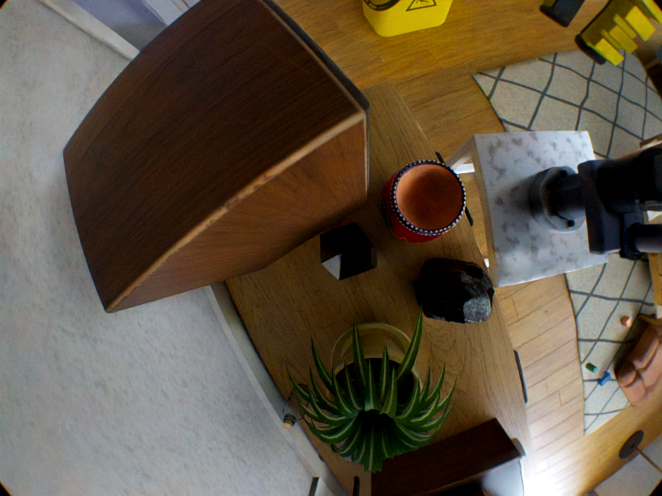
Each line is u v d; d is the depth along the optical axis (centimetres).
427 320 37.4
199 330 33.7
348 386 21.7
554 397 85.6
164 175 11.6
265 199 12.9
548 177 41.3
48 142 17.8
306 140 10.3
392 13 78.1
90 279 20.1
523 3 79.6
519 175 46.5
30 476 5.7
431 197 27.3
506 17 82.8
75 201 13.4
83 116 23.8
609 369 78.1
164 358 25.4
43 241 15.7
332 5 98.4
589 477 76.5
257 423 34.2
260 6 10.5
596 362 80.1
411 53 93.3
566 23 8.0
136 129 12.1
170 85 11.6
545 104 82.4
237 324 41.2
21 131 14.1
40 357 11.9
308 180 13.9
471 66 88.9
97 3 66.4
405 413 19.2
